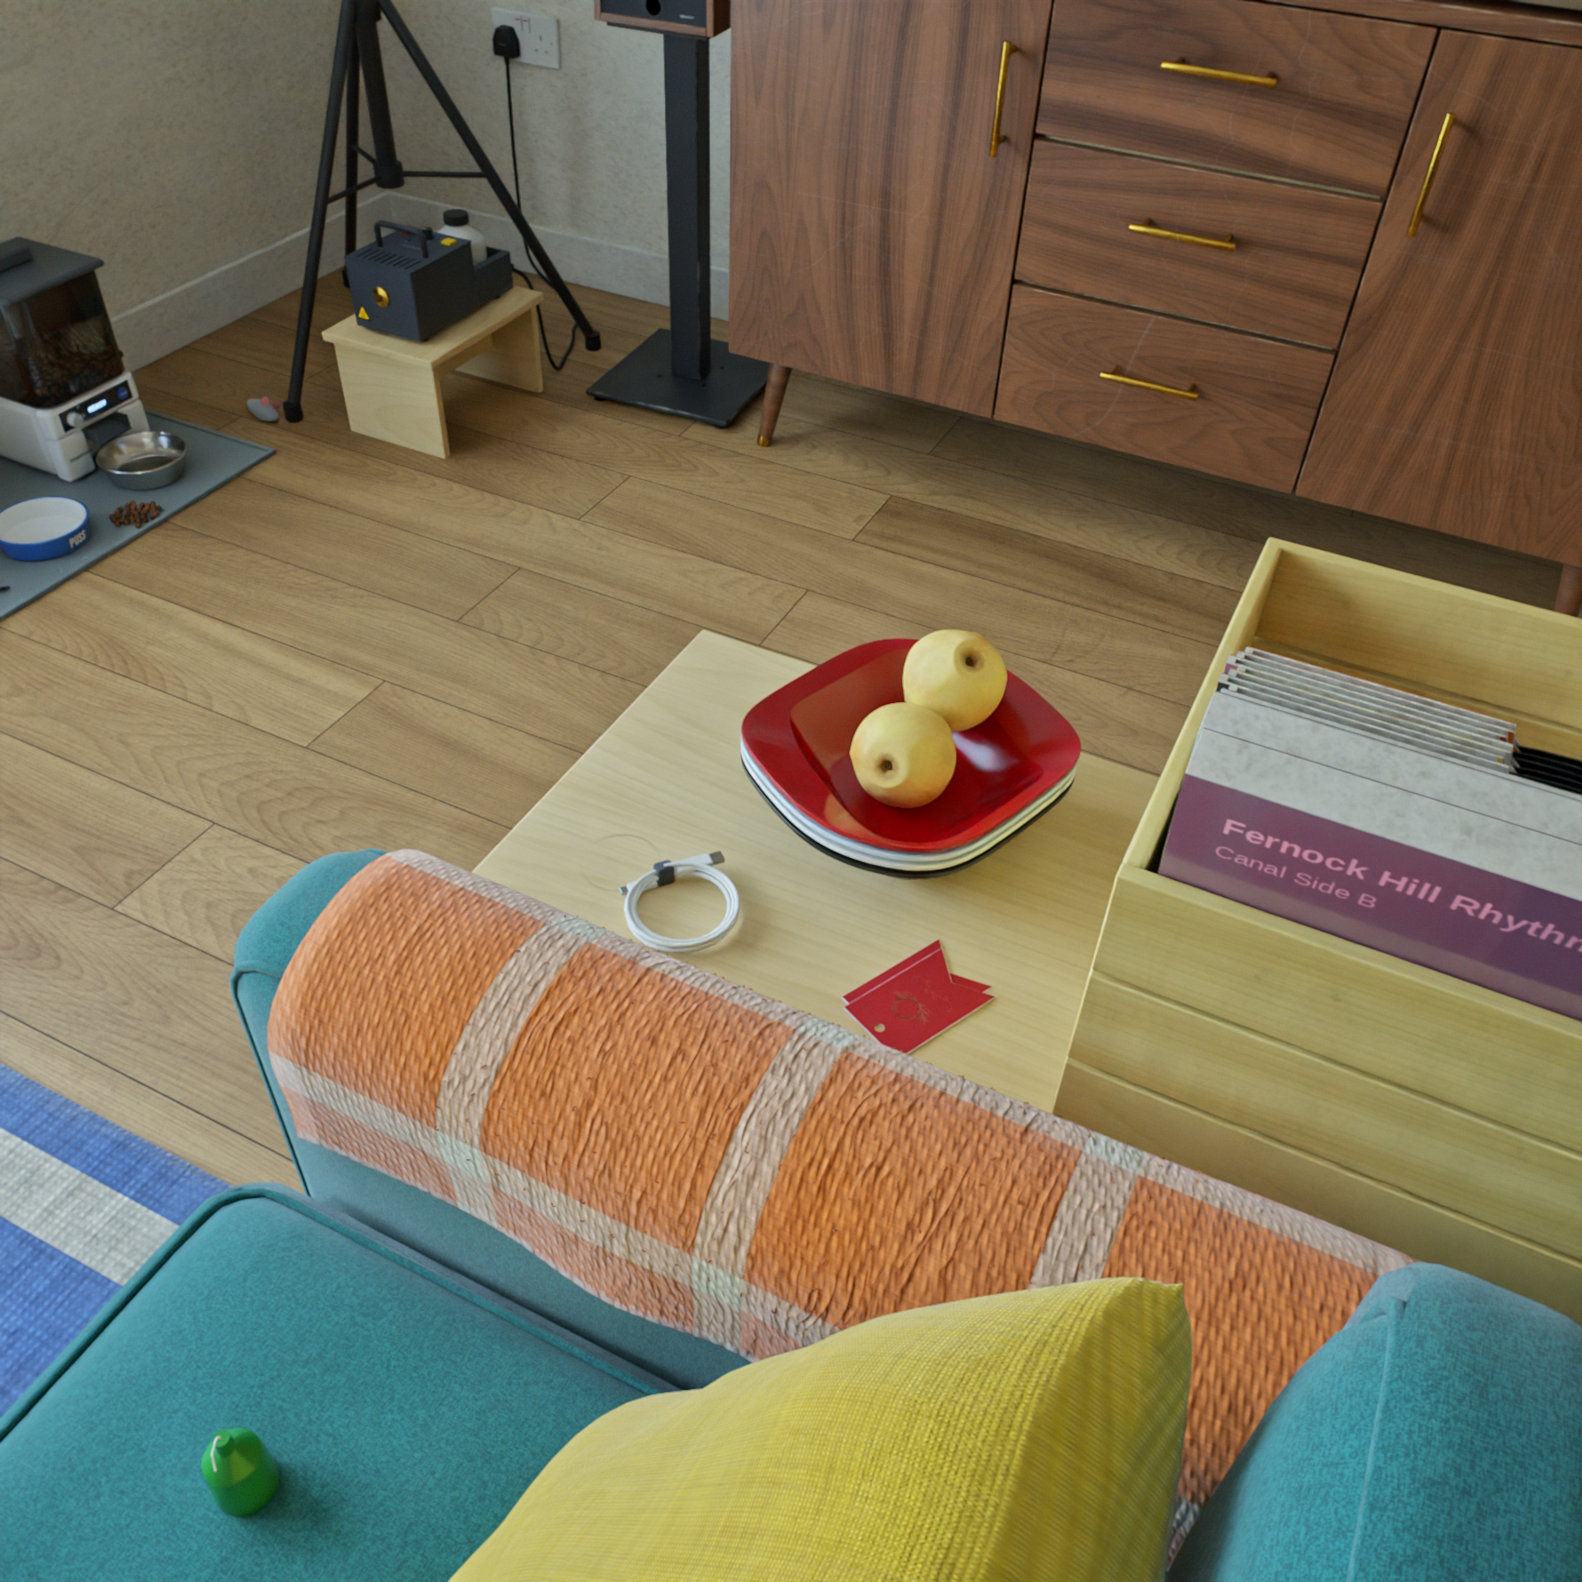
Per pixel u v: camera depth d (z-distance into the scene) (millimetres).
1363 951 648
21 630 1930
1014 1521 389
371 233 2951
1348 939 654
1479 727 651
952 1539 383
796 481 2310
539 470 2308
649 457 2353
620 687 1882
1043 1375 419
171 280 2546
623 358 2583
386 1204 824
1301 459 1951
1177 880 679
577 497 2248
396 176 2408
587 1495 497
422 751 1770
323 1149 822
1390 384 1837
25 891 1567
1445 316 1758
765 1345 692
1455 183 1666
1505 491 1853
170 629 1944
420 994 715
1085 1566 390
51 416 2137
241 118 2570
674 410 2438
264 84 2592
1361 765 618
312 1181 869
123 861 1607
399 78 2792
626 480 2293
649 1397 611
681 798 1055
